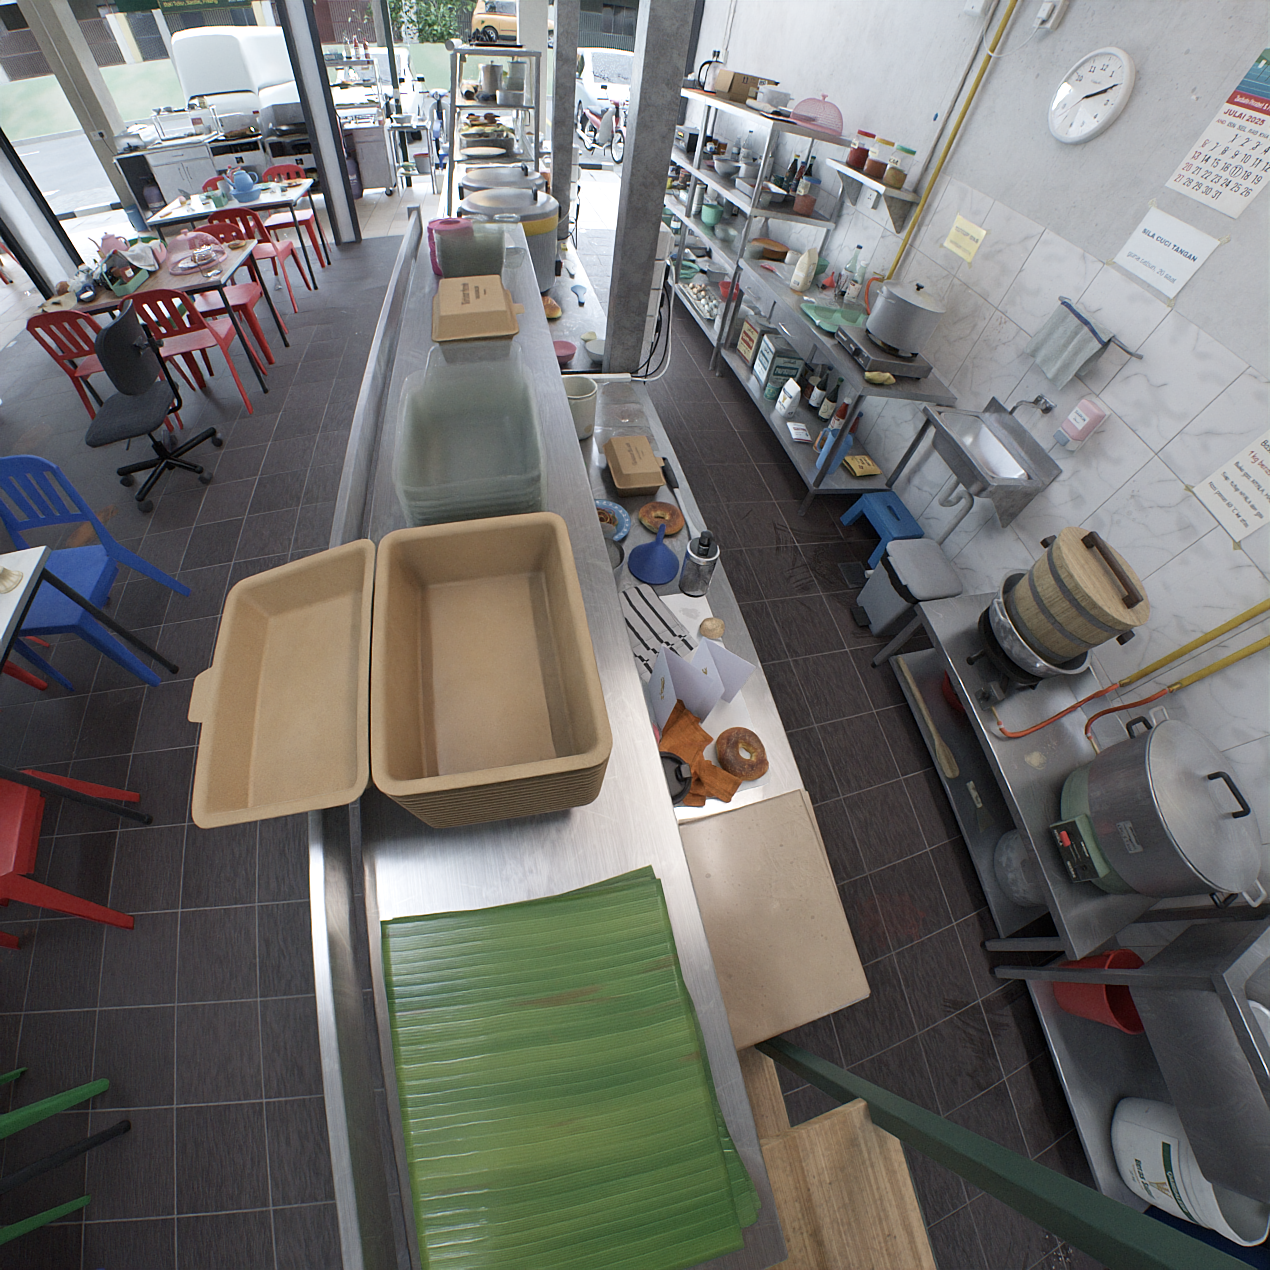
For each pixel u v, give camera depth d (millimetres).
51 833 1280
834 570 2324
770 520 2439
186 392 2576
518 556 342
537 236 1627
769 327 2641
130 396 1835
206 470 2150
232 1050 1096
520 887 337
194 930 1243
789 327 2171
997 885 1508
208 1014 1131
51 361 2714
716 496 2477
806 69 2129
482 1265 199
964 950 1491
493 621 333
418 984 281
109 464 2197
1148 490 1220
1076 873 1101
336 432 2455
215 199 2592
